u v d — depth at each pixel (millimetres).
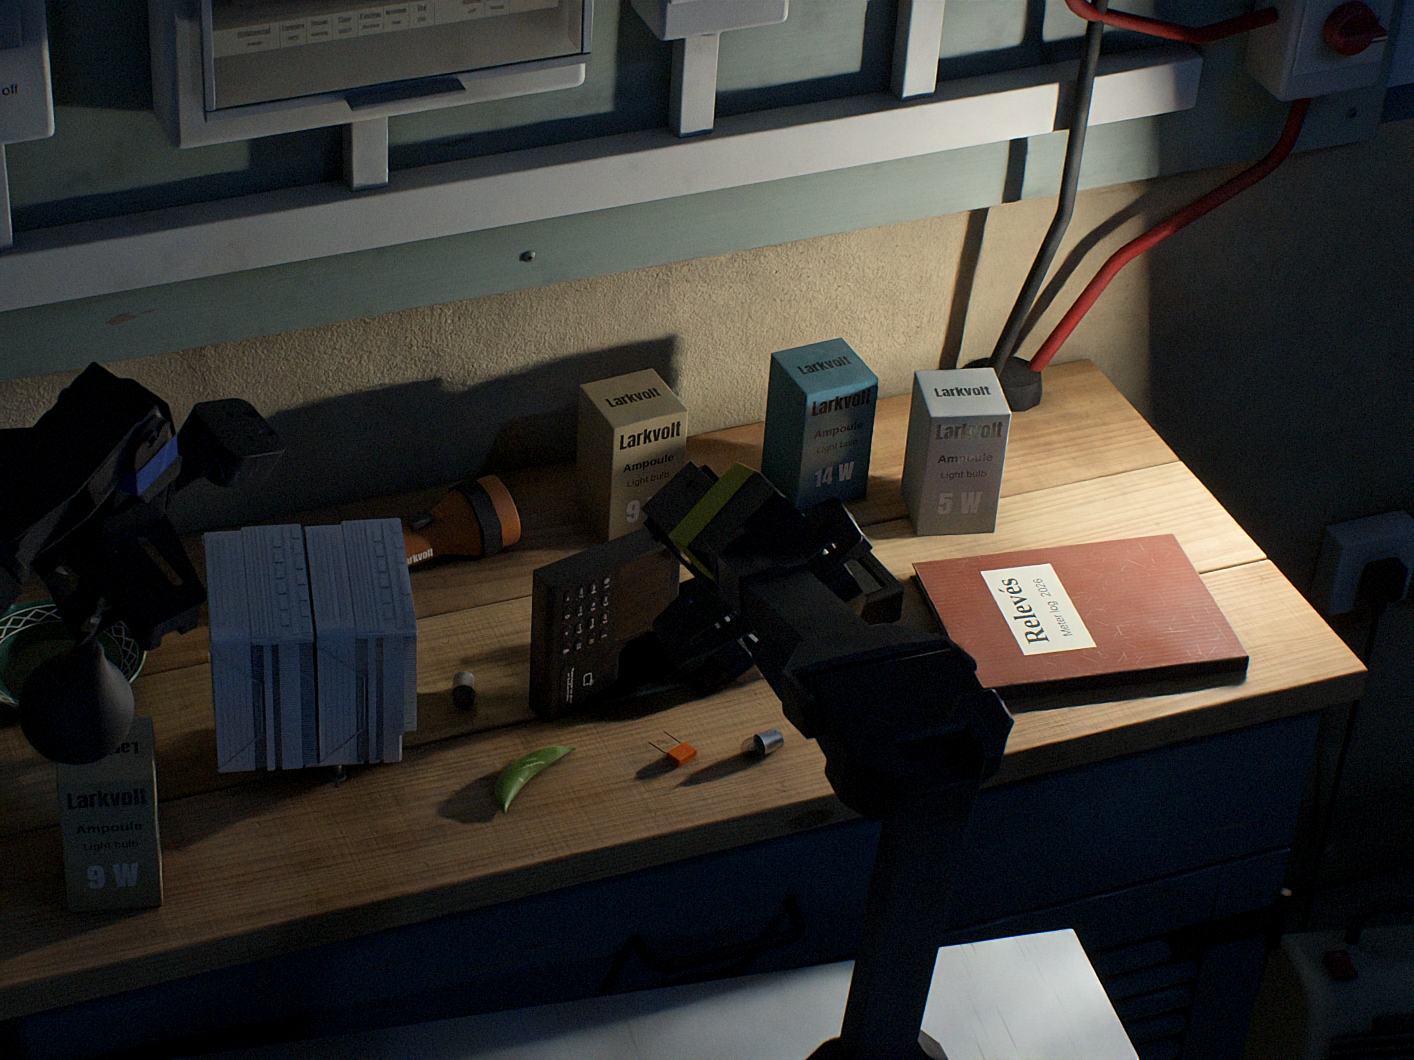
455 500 2326
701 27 2174
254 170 2187
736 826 2134
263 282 2244
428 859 2088
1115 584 2325
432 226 2230
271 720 2068
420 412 2390
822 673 1708
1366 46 2375
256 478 1778
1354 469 2798
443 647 2269
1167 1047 2491
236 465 1753
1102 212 2514
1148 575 2334
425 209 2220
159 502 1745
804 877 2208
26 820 2110
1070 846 2291
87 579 1724
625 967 2197
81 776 1977
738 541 1860
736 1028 2078
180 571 1739
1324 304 2662
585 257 2332
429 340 2353
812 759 2178
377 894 2059
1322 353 2696
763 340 2469
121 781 1975
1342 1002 2746
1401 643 2966
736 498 1893
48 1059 2051
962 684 1683
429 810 2127
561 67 2110
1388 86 2542
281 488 2386
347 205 2194
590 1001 2095
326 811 2124
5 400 2250
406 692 2072
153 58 2088
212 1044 2097
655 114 2278
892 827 1661
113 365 2265
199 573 2333
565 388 2427
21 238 2141
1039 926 2334
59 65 2085
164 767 2156
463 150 2238
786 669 1706
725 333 2451
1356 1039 2752
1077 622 2286
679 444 2336
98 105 2113
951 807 1661
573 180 2250
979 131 2354
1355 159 2577
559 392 2427
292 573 2082
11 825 2105
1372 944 2791
